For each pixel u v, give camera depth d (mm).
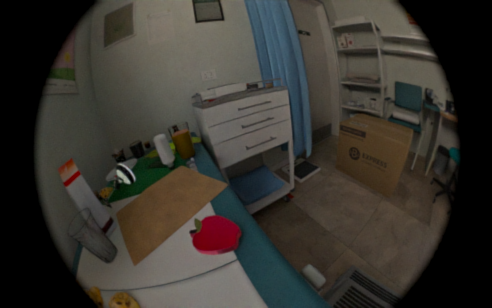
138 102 826
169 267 187
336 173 1321
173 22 709
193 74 948
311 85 1640
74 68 307
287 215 1041
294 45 728
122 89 729
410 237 425
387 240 536
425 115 808
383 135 779
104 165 644
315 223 906
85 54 391
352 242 665
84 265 120
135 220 301
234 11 860
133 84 761
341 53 1577
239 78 1117
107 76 625
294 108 969
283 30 727
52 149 197
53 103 188
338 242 710
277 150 1549
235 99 672
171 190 412
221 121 678
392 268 350
